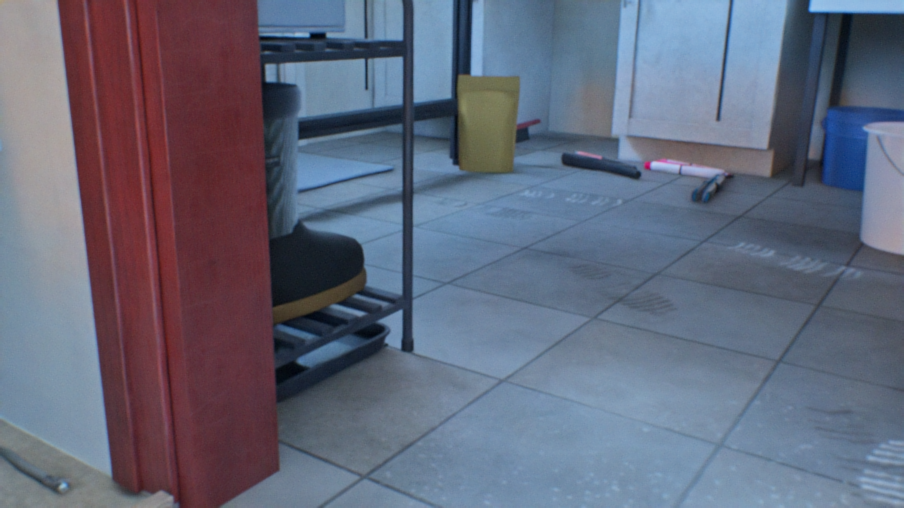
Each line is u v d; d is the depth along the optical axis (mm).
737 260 1735
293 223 1053
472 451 959
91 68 716
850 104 2917
